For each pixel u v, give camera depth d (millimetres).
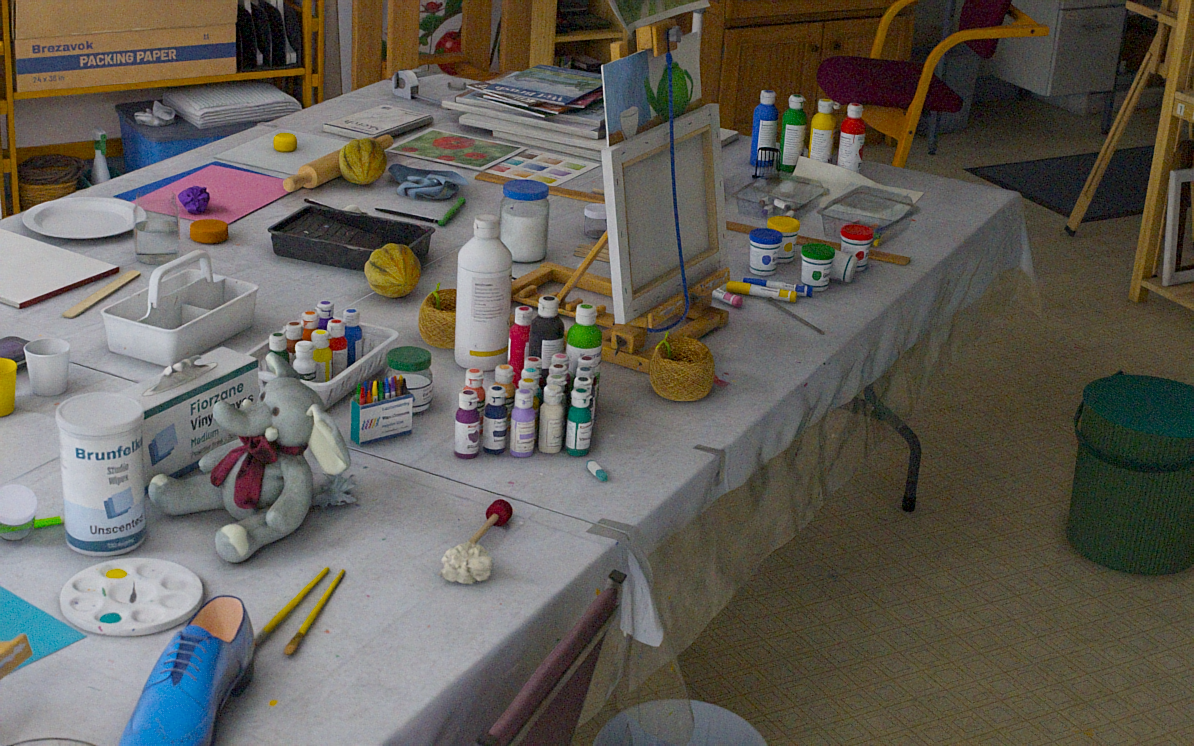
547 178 3984
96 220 3594
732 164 4152
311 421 2498
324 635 2314
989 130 7165
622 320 3029
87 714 2132
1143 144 7118
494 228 2993
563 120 4203
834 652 3712
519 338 2969
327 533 2545
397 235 3547
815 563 4033
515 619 2371
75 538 2448
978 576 4020
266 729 2127
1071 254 5930
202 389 2658
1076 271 5790
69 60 5502
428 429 2853
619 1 2934
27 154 5823
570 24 6125
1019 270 5768
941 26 7318
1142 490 3984
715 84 6416
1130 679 3679
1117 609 3924
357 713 2164
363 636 2316
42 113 5824
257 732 2120
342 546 2515
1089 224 6211
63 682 2188
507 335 3063
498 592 2429
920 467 4485
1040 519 4275
